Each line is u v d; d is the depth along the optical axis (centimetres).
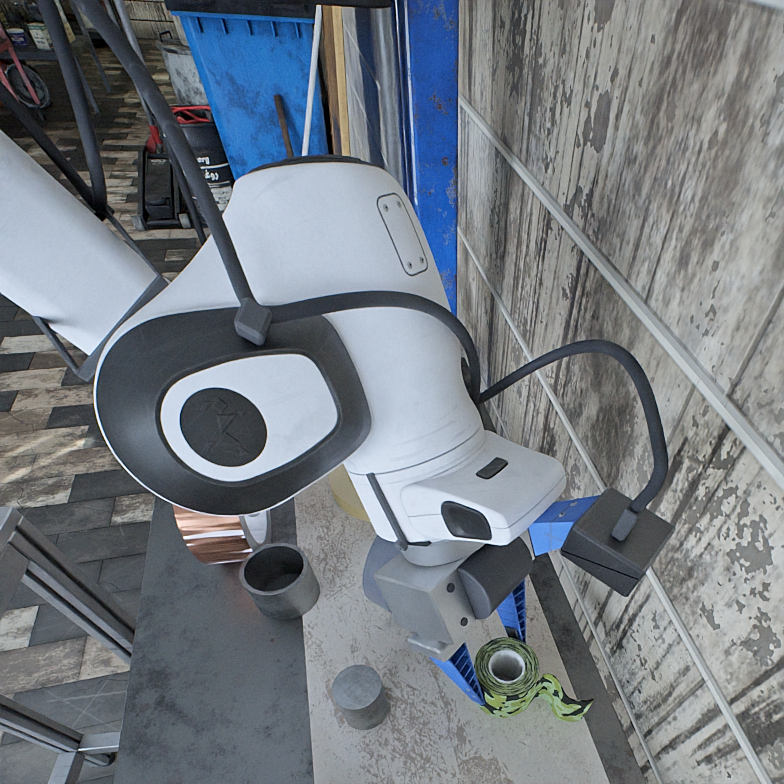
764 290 23.5
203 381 19.1
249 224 19.6
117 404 19.2
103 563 153.2
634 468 37.9
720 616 31.3
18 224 22.8
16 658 134.0
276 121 231.1
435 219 47.4
